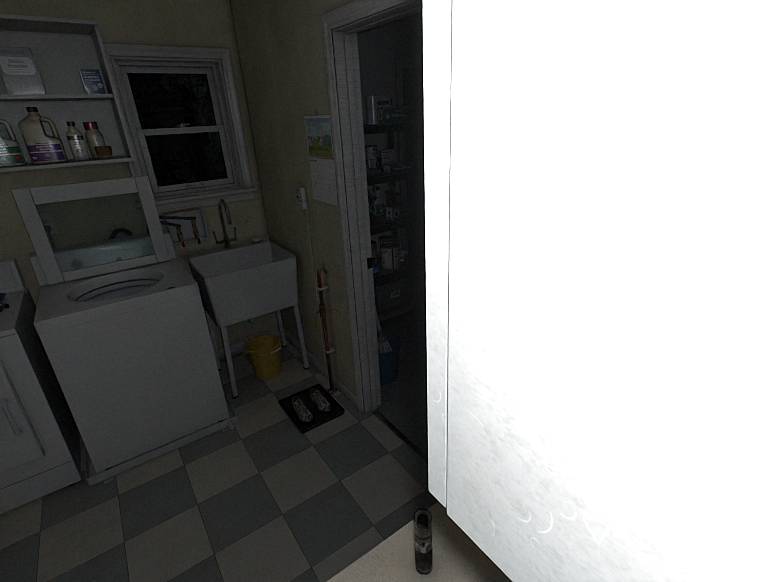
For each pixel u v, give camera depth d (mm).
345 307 2395
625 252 141
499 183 177
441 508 904
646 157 129
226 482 2136
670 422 144
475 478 247
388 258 3403
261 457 2280
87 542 1873
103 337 2032
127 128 2485
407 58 3423
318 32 1874
